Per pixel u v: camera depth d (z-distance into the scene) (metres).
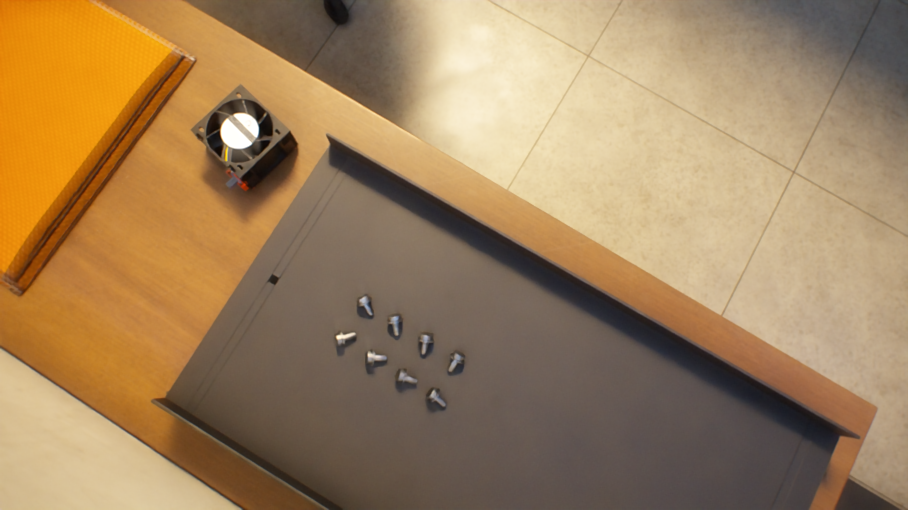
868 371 1.126
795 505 0.514
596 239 1.161
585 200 1.176
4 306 0.559
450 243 0.550
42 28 0.603
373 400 0.522
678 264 1.156
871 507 1.050
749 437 0.524
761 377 0.565
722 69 1.238
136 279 0.567
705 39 1.250
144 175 0.587
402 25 1.238
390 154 0.598
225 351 0.526
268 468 0.493
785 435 0.525
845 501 1.051
